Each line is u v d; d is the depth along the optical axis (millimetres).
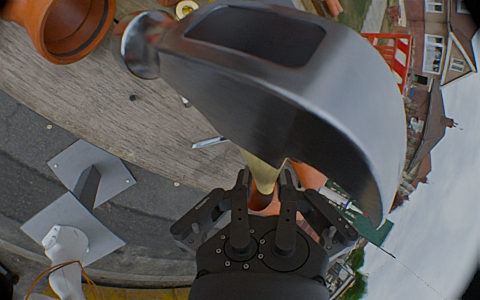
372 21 2356
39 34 80
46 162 659
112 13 163
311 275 68
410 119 11572
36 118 560
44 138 622
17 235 537
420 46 5472
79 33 166
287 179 154
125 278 1255
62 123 211
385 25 2974
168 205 1285
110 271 1136
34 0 59
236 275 55
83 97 222
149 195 1162
